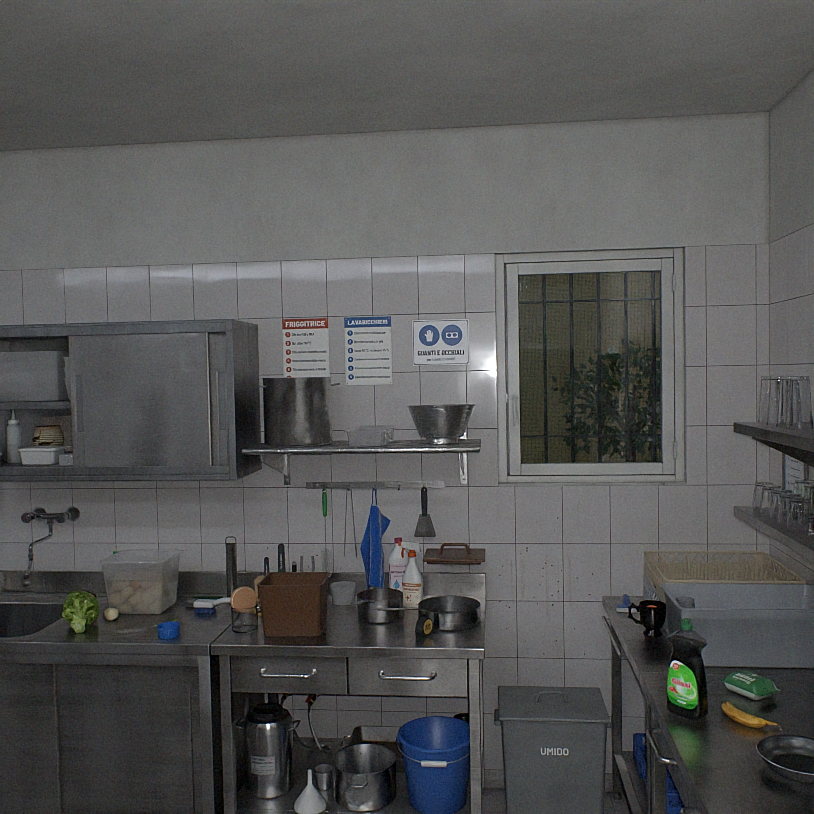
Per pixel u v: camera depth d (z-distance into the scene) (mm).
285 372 3588
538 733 3062
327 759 3411
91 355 3312
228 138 3554
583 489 3478
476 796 2902
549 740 3060
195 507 3659
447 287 3502
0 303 3713
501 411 3535
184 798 3027
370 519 3506
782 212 3200
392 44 2574
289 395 3229
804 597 2850
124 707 3036
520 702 3199
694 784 1893
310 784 3027
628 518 3465
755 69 2855
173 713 3017
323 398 3290
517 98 3109
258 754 3089
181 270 3619
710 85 3008
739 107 3271
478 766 2896
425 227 3500
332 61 2704
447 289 3502
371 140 3508
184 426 3284
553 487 3492
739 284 3377
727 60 2766
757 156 3348
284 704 3657
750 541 3417
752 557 3419
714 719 2237
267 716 3120
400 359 3536
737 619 2593
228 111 3193
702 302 3396
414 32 2487
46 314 3693
